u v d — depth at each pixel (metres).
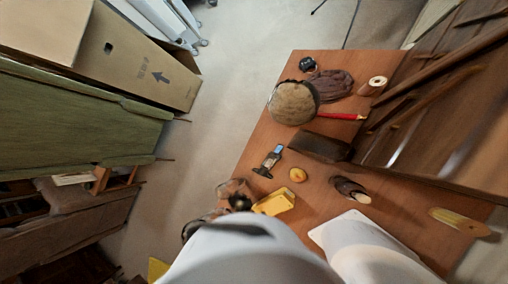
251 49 1.204
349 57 0.266
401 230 0.220
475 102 0.087
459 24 0.134
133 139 1.036
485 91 0.085
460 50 0.108
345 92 0.254
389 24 0.859
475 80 0.095
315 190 0.270
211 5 1.391
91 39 0.671
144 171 1.593
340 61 0.272
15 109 0.542
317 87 0.270
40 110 0.597
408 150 0.117
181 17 1.096
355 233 0.202
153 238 1.454
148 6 0.927
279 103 0.181
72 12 0.539
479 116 0.081
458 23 0.133
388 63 0.244
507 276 0.165
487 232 0.163
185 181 1.357
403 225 0.220
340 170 0.257
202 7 1.463
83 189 1.237
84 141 0.776
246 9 1.257
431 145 0.099
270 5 1.171
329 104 0.273
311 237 0.261
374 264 0.163
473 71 0.096
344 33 0.947
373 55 0.253
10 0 0.475
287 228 0.076
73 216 1.082
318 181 0.269
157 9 0.960
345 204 0.250
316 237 0.258
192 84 1.289
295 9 1.088
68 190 1.176
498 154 0.070
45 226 0.948
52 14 0.520
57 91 0.619
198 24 1.418
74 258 1.557
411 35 0.660
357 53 0.262
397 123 0.145
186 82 1.225
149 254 1.457
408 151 0.116
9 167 0.599
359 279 0.157
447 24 0.163
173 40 1.193
